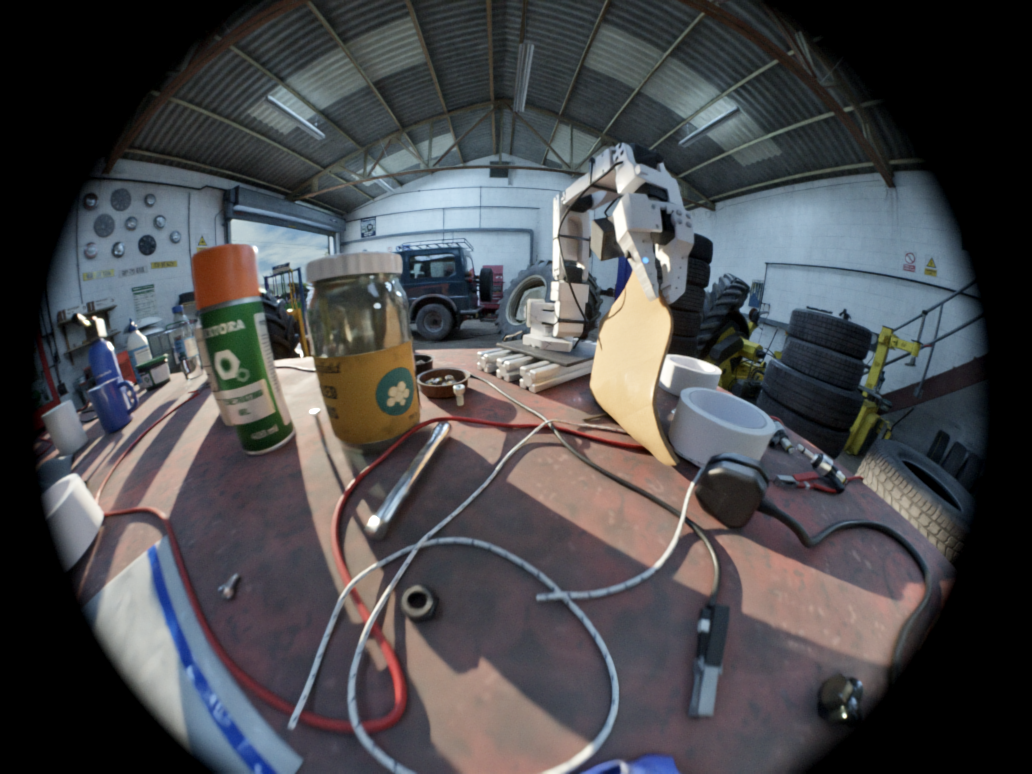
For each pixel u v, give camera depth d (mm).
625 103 2543
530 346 429
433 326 4857
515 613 94
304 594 84
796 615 57
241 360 149
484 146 5303
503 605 98
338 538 121
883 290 1114
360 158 3956
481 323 7237
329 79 1488
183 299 1915
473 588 106
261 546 100
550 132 4288
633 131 3261
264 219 3348
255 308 154
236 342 141
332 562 106
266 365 175
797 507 124
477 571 115
